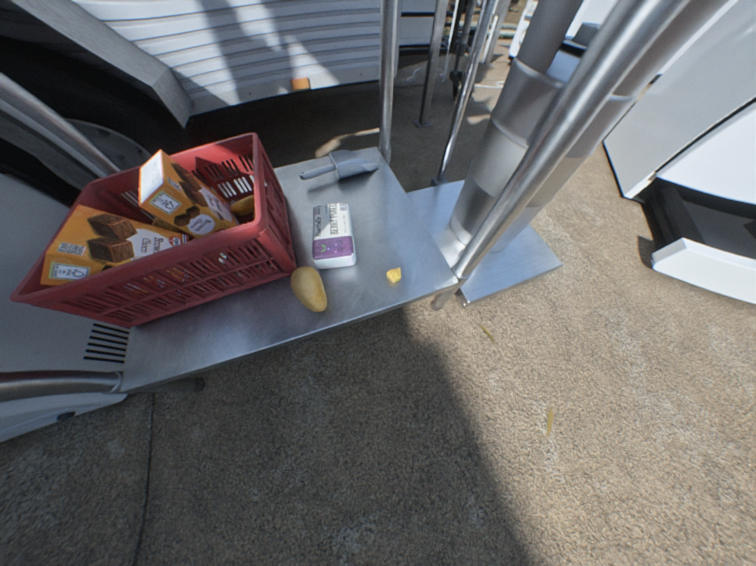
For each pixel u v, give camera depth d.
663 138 0.774
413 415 0.514
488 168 0.467
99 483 0.407
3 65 0.384
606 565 0.359
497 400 0.530
